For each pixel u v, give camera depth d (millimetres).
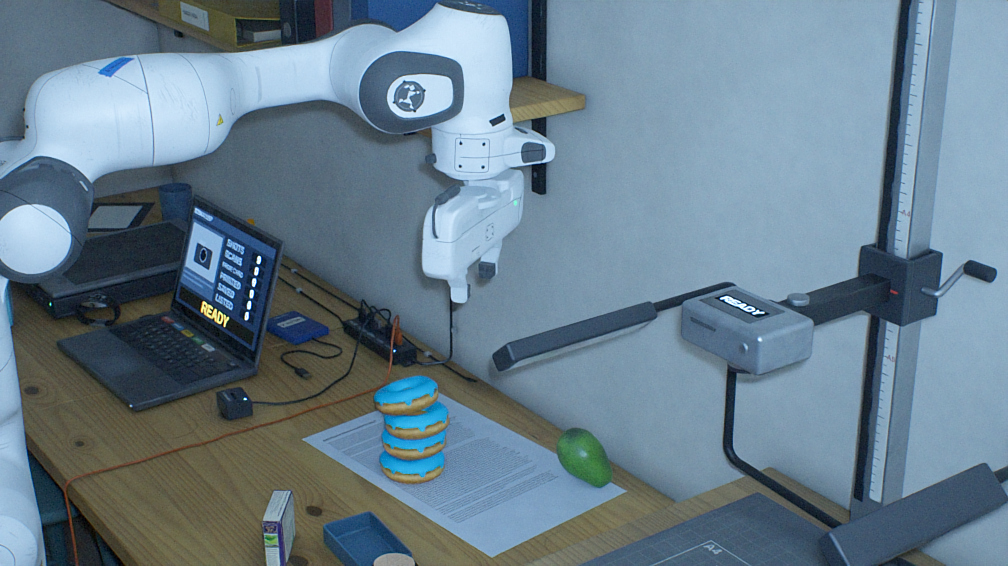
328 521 2058
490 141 1544
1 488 1444
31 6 3176
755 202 1832
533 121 2172
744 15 1774
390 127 1497
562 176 2163
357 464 2209
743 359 1343
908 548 1198
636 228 2044
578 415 2271
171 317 2697
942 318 1623
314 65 1564
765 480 1739
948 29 1389
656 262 2024
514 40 2113
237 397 2358
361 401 2407
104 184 3400
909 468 1716
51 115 1363
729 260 1897
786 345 1342
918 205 1446
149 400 2381
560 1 2072
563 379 2283
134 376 2464
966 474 1261
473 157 1545
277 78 1545
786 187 1780
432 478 2148
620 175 2047
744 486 1865
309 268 2965
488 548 1989
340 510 2085
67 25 3235
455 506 2093
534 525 2043
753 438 1937
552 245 2225
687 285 1979
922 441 1689
